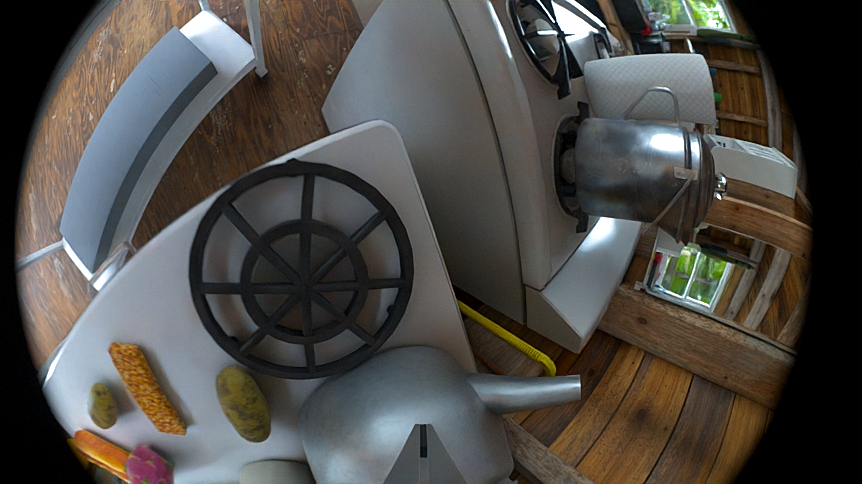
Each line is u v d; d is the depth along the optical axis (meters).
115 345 0.072
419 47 0.271
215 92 0.490
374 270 0.196
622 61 0.237
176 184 0.628
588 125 0.248
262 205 0.141
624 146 0.200
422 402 0.157
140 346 0.094
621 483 0.146
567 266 0.360
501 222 0.339
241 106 0.701
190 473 0.110
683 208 0.150
